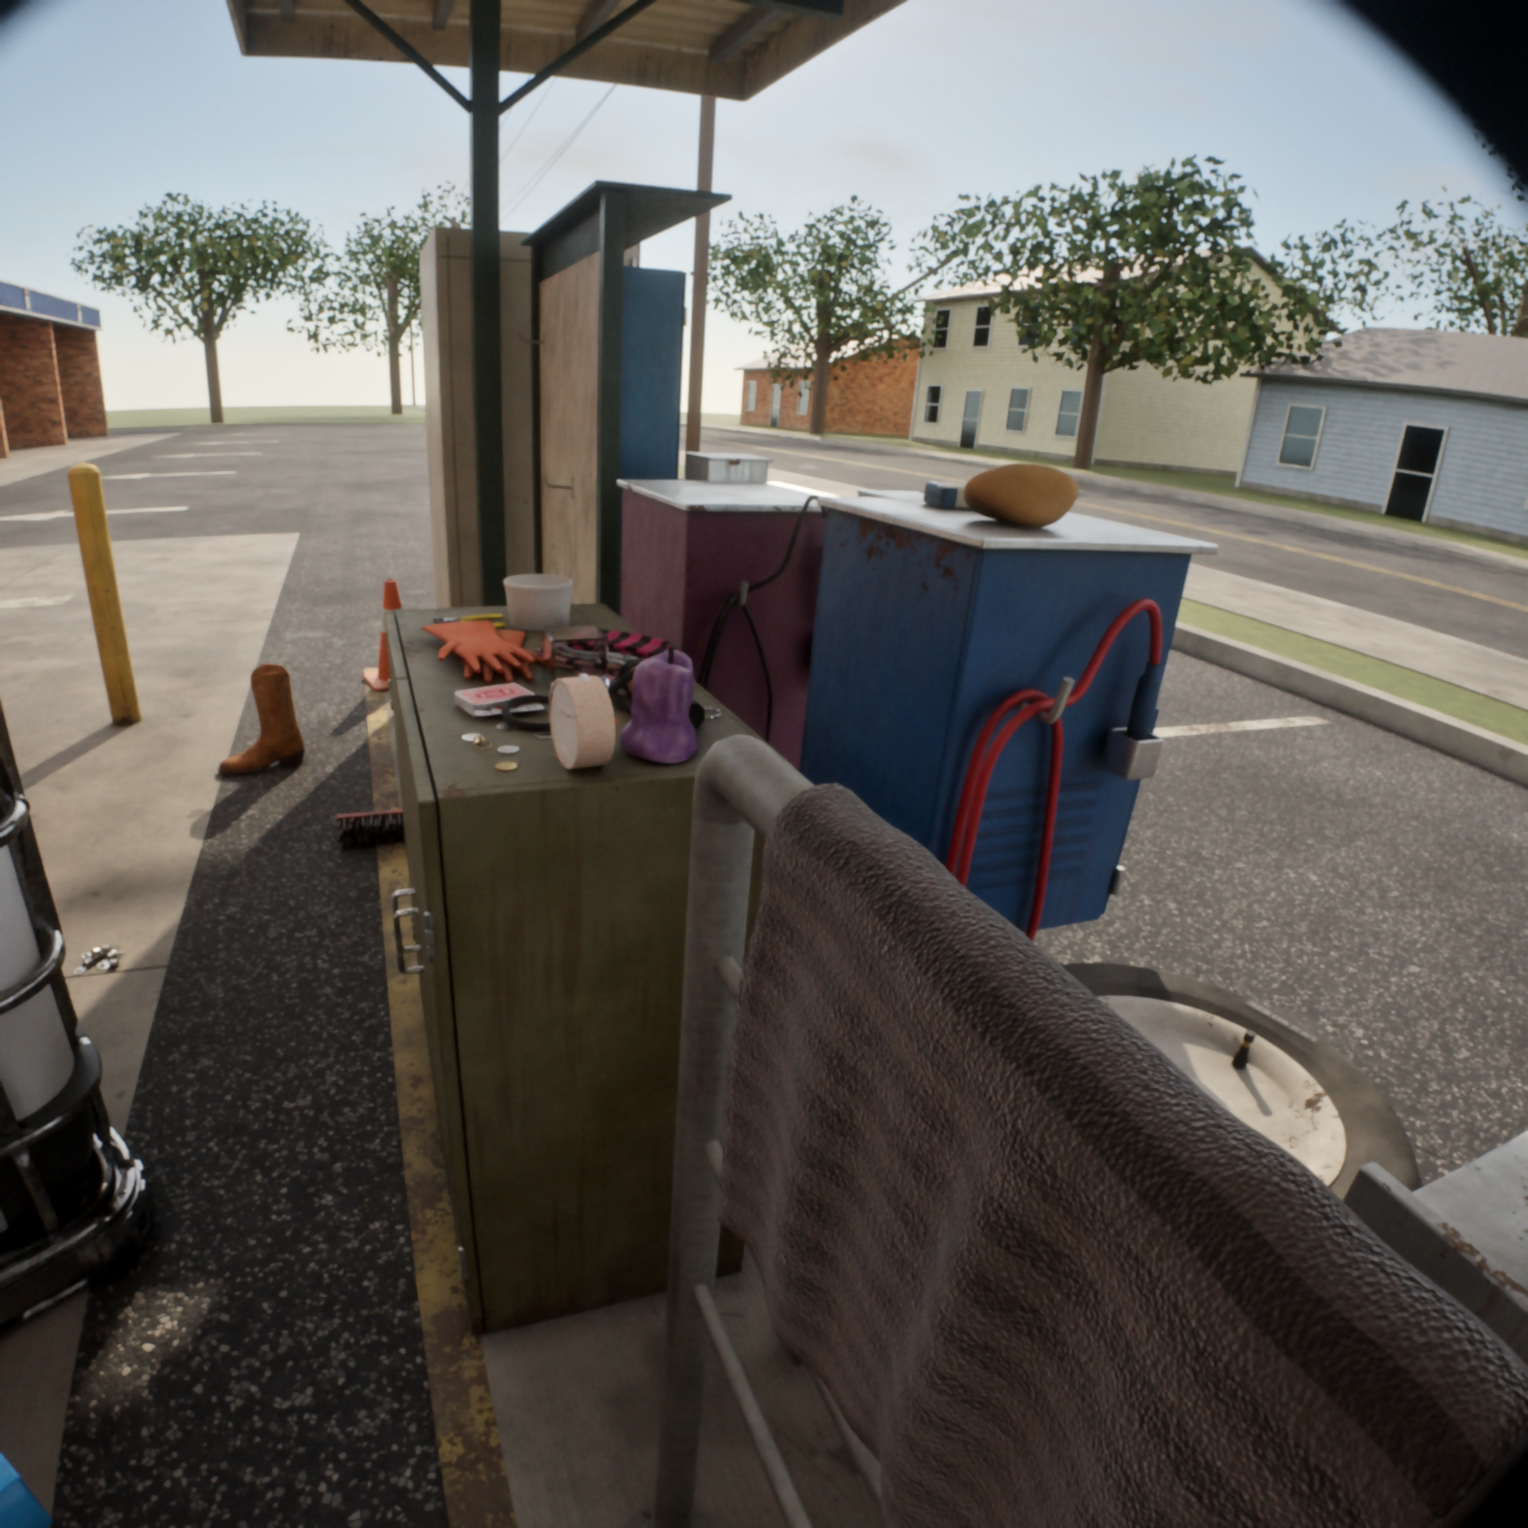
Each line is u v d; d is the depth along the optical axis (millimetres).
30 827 1185
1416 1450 167
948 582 998
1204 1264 224
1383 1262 202
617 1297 1342
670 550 1758
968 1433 340
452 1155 1128
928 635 1045
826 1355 477
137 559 6928
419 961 1777
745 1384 687
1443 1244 454
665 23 3433
